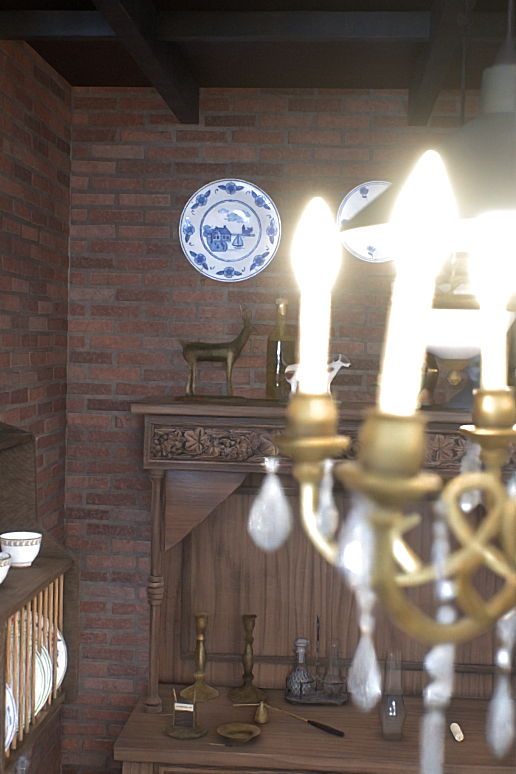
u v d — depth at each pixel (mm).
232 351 2893
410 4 2255
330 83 2962
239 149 3047
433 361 2928
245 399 2911
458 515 784
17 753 1946
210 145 3056
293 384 2869
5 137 2492
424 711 2907
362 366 3047
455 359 1837
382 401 612
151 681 2854
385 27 2297
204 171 3057
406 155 3015
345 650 3047
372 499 609
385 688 3043
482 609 665
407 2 2243
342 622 3045
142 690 3130
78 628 2287
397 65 2753
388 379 609
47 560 2246
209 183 3031
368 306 3042
